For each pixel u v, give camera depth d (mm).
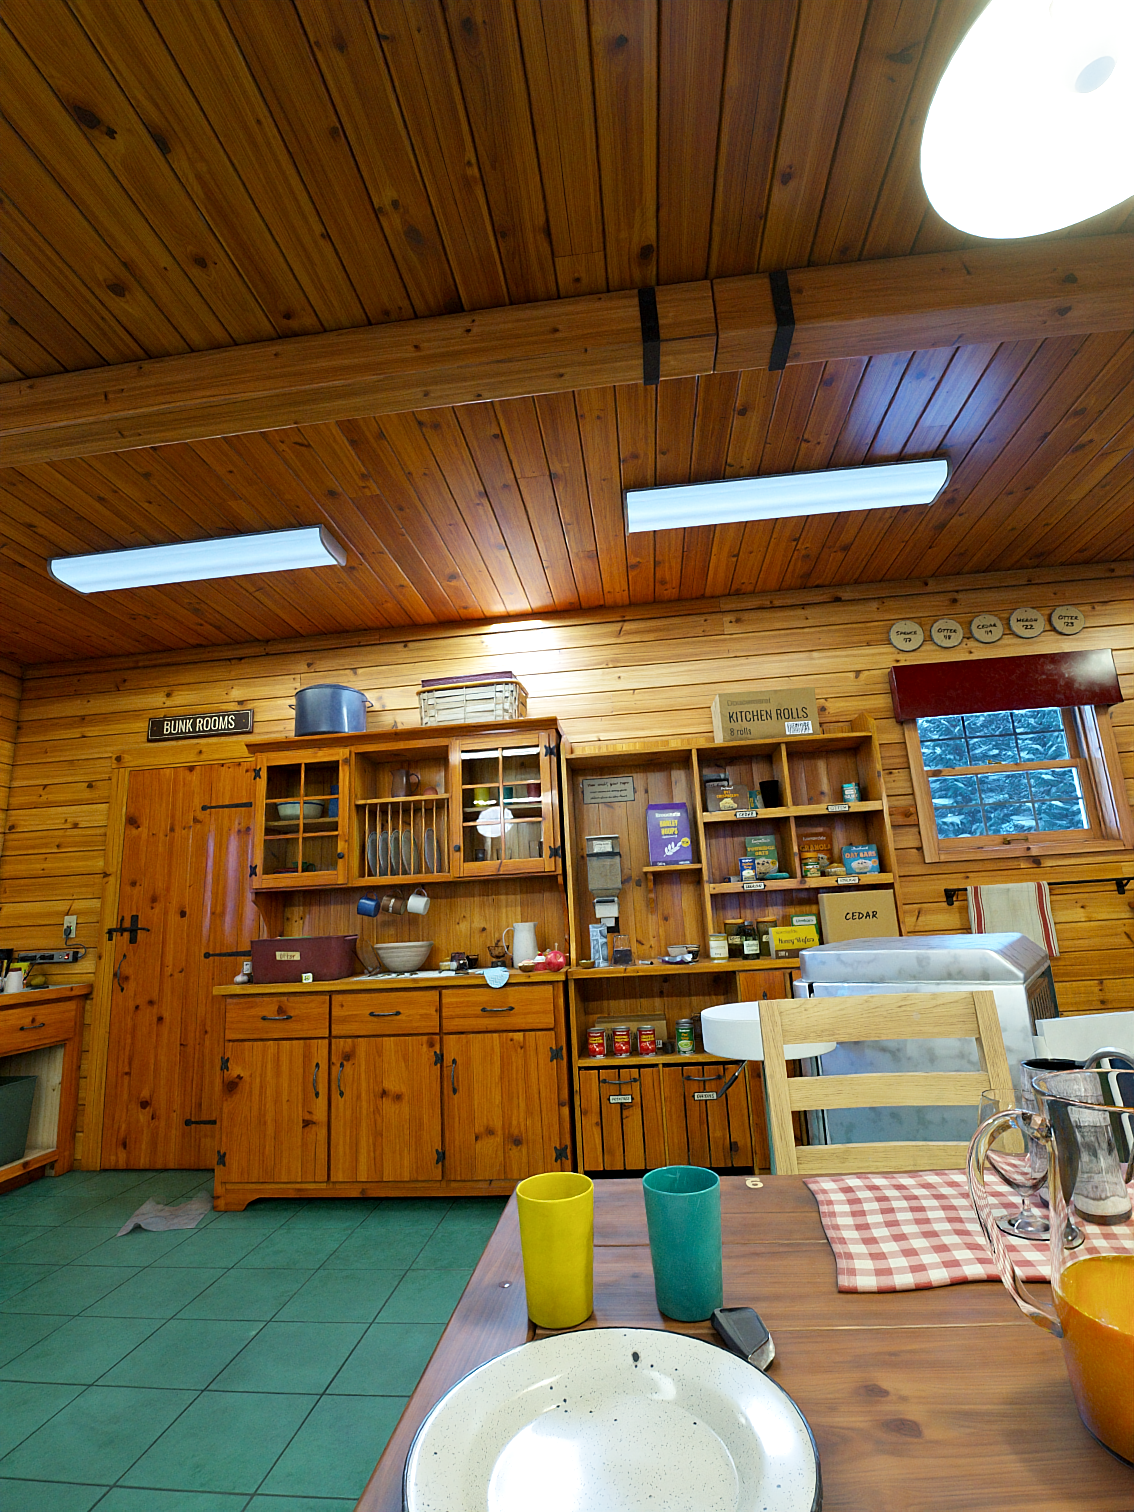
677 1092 2789
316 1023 2927
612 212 1610
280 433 2277
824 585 3610
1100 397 2302
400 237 1640
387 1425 1546
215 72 1285
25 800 3870
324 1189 2803
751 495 2665
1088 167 827
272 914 3442
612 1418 477
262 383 1873
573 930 3114
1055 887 3217
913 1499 406
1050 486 2812
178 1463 1447
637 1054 2914
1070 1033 1267
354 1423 1556
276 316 1835
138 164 1435
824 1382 517
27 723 3973
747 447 2485
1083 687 3308
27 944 3688
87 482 2453
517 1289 680
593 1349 532
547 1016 2836
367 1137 2808
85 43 1222
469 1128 2776
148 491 2528
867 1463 436
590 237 1669
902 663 3516
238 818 3691
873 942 2389
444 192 1542
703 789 3470
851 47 1302
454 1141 2771
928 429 2432
